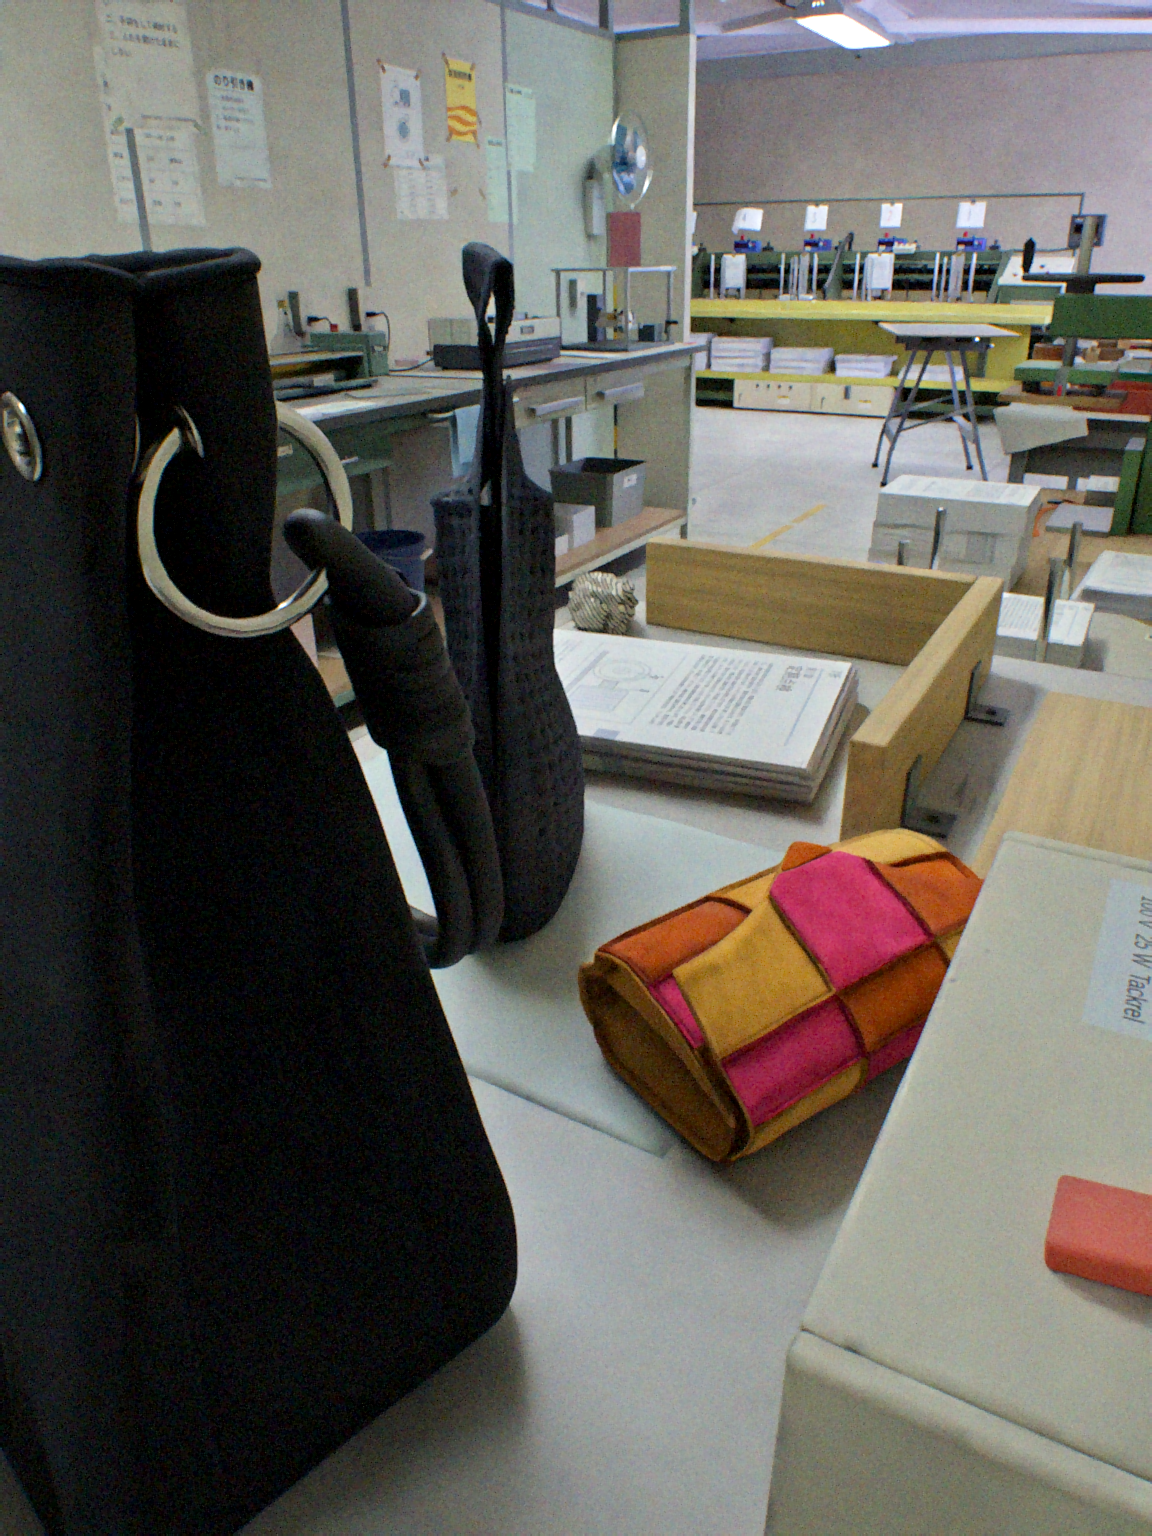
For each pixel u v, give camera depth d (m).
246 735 0.245
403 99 3.497
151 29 2.656
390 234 3.588
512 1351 0.357
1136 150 8.166
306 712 0.230
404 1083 0.291
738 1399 0.340
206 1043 0.274
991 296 7.831
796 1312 0.368
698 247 9.337
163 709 0.255
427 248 3.767
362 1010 0.279
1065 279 2.104
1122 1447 0.131
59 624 0.193
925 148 8.899
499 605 0.699
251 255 0.175
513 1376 0.348
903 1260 0.158
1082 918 0.238
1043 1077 0.192
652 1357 0.354
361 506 3.753
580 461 4.602
